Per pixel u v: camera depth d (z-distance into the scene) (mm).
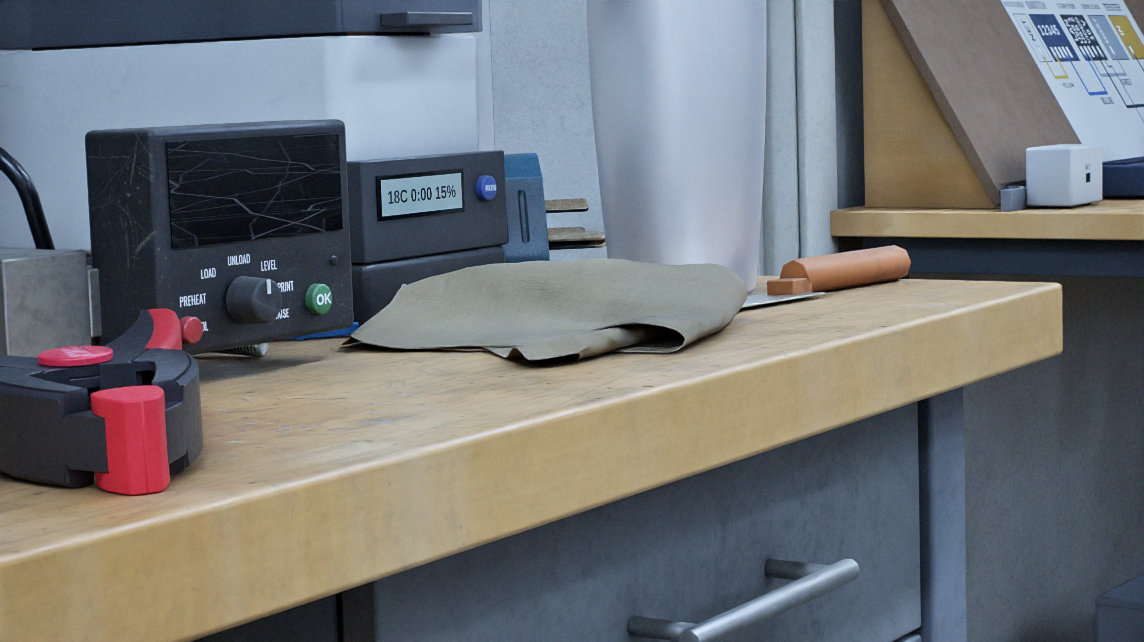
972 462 2715
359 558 632
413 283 951
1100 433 3091
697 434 791
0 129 1087
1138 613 2735
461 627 749
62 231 1071
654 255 1062
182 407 613
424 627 732
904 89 2334
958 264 2301
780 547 941
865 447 1007
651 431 764
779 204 2312
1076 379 3005
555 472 715
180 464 617
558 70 4058
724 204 1059
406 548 650
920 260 2324
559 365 834
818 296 1058
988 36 2454
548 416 712
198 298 801
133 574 556
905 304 1009
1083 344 3023
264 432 694
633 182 1061
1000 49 2462
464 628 751
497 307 934
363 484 632
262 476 615
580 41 4024
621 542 834
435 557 663
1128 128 2652
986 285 1085
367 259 970
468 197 1031
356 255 971
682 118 1047
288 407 747
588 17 1077
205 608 578
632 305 924
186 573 572
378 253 976
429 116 1020
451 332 915
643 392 761
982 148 2280
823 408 873
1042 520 2917
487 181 1036
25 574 526
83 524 555
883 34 2340
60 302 785
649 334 881
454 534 670
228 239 813
